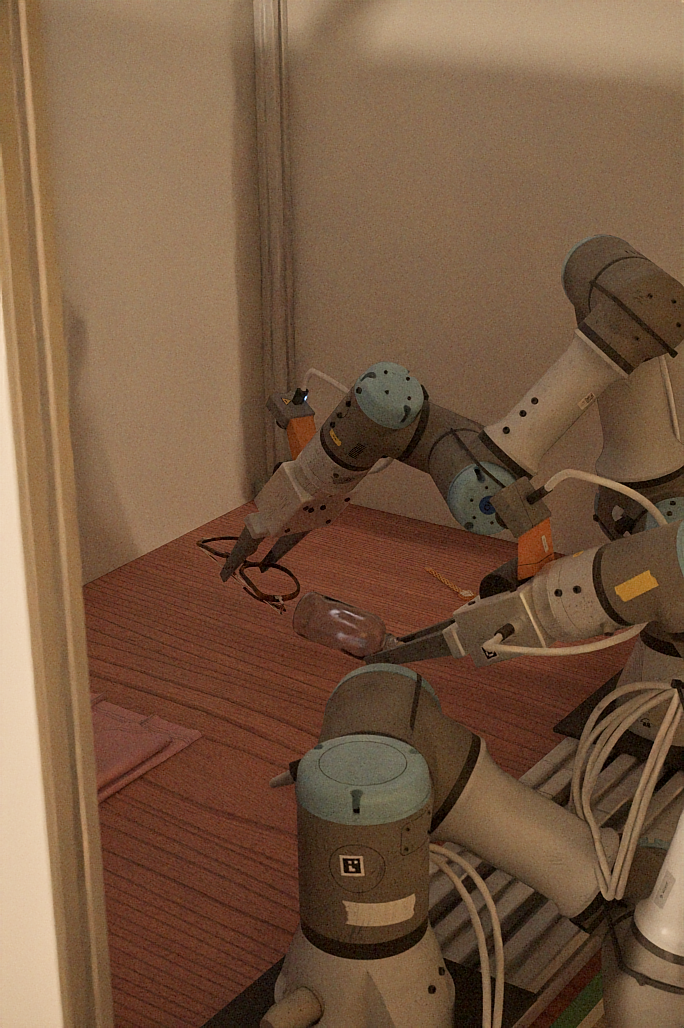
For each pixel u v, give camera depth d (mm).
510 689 1821
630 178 1942
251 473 2313
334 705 1309
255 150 2181
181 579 2090
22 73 679
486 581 1330
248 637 1942
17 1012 835
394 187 2121
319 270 2224
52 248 709
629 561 1238
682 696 1220
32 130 687
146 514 2148
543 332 2066
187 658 1895
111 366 2039
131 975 1380
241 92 2135
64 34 1868
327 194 2180
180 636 1946
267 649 1914
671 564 1212
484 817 1290
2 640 755
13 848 796
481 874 1458
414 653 1388
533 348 2081
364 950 1184
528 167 2009
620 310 1510
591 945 1387
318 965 1199
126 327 2047
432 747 1273
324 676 1853
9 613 746
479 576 2089
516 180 2023
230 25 2092
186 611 2007
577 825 1314
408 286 2154
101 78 1928
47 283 710
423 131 2073
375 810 1145
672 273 1949
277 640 1934
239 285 2209
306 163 2183
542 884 1308
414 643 1384
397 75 2070
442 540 2193
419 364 2181
